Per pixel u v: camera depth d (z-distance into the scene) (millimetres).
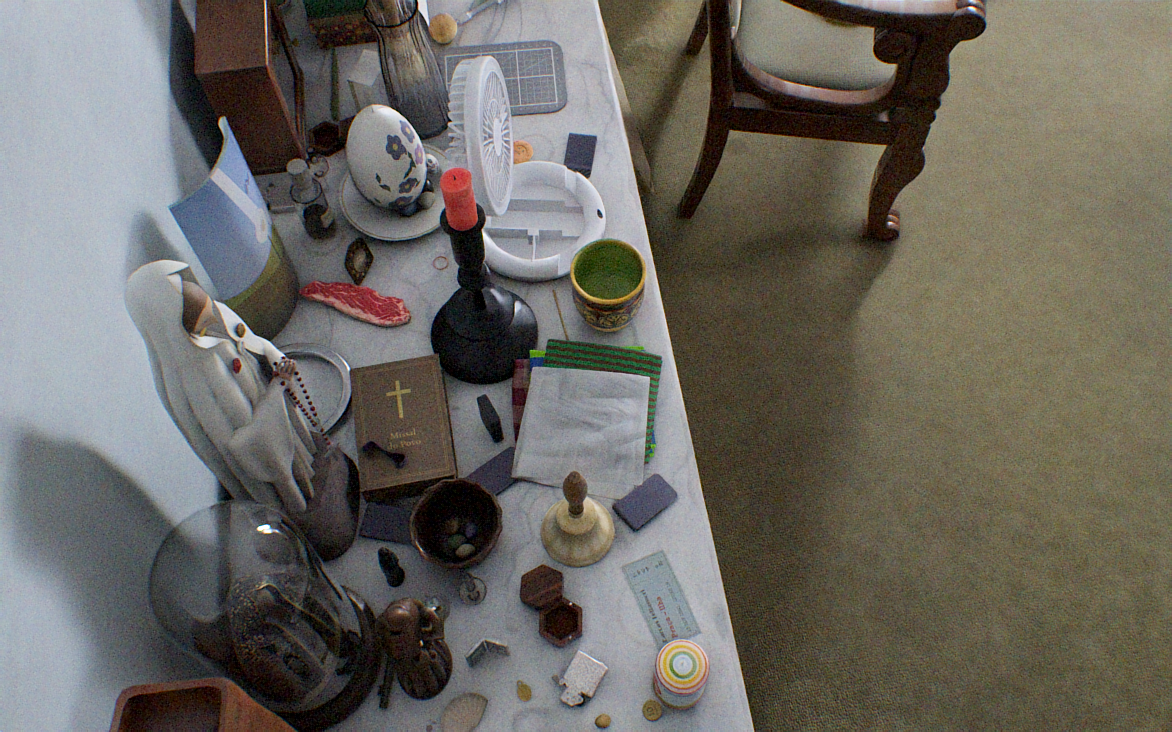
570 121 1526
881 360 2259
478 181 1226
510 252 1417
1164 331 2278
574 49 1588
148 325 858
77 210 990
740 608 2024
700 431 2191
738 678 1168
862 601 2026
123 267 1084
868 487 2130
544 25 1611
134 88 1198
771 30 2134
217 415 946
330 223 1418
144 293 847
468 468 1286
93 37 1096
